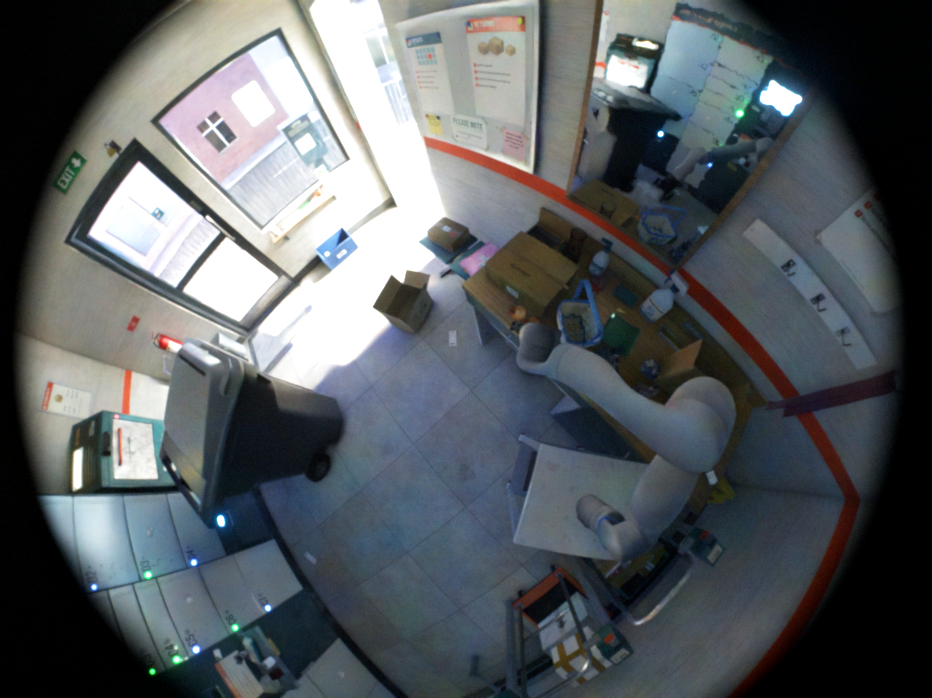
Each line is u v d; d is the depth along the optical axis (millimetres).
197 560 732
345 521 1516
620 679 477
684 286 610
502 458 1540
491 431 1616
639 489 306
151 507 681
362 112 1527
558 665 601
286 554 1396
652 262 759
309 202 1874
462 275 1571
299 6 605
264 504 1611
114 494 496
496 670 929
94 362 870
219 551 910
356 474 1640
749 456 749
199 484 690
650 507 273
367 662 997
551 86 527
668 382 697
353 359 1987
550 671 764
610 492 658
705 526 921
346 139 1729
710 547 494
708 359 598
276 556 1263
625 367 809
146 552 483
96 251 648
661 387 749
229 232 1566
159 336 1431
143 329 1255
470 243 1662
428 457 1617
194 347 901
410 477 1583
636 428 252
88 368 791
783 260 315
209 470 691
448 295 2050
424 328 1976
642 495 294
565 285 846
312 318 2236
